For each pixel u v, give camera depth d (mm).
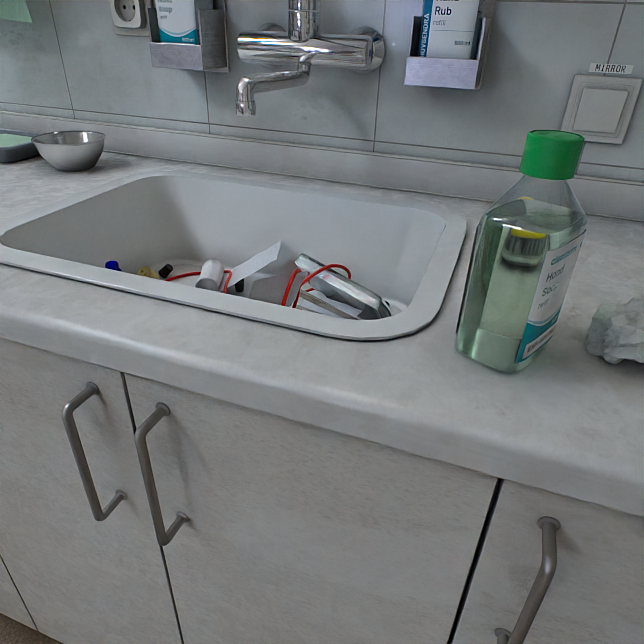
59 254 679
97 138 892
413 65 654
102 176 831
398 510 438
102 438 548
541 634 451
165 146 926
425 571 465
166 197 840
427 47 646
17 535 762
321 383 378
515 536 404
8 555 816
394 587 494
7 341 521
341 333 427
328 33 742
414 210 718
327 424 382
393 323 444
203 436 483
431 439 353
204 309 467
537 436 336
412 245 735
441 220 687
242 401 403
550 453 327
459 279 537
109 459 564
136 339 422
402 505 433
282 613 596
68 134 893
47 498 666
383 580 495
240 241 833
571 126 683
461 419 348
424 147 773
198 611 672
